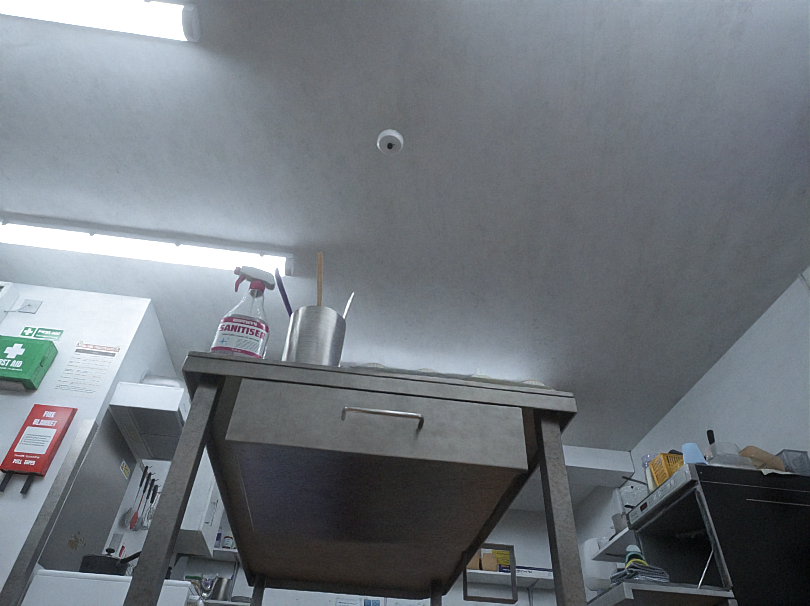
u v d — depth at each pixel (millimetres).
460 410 1047
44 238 2615
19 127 2261
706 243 2565
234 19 1902
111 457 2754
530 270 2746
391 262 2747
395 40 1932
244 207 2524
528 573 4423
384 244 2658
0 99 2170
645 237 2554
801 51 1900
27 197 2536
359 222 2562
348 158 2303
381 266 2771
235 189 2450
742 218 2447
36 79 2100
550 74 1998
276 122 2192
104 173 2416
